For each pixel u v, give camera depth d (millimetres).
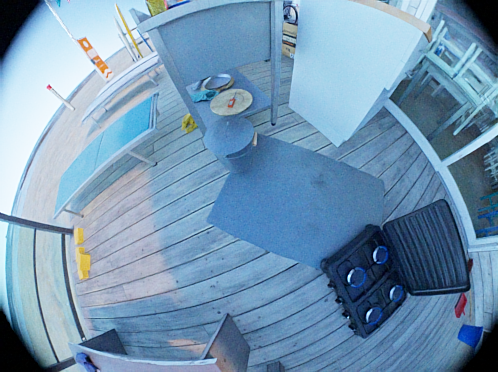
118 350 367
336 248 702
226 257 747
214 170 958
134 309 603
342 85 592
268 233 778
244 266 721
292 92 971
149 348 471
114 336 441
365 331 397
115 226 861
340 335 479
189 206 878
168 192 930
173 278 708
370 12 197
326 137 988
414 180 779
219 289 677
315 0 302
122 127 842
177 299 653
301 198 834
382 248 560
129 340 476
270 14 351
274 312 604
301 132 1020
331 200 811
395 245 557
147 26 209
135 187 977
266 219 808
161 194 929
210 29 346
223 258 746
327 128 922
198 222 835
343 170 875
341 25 336
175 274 718
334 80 612
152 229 836
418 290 377
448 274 225
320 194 832
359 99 562
